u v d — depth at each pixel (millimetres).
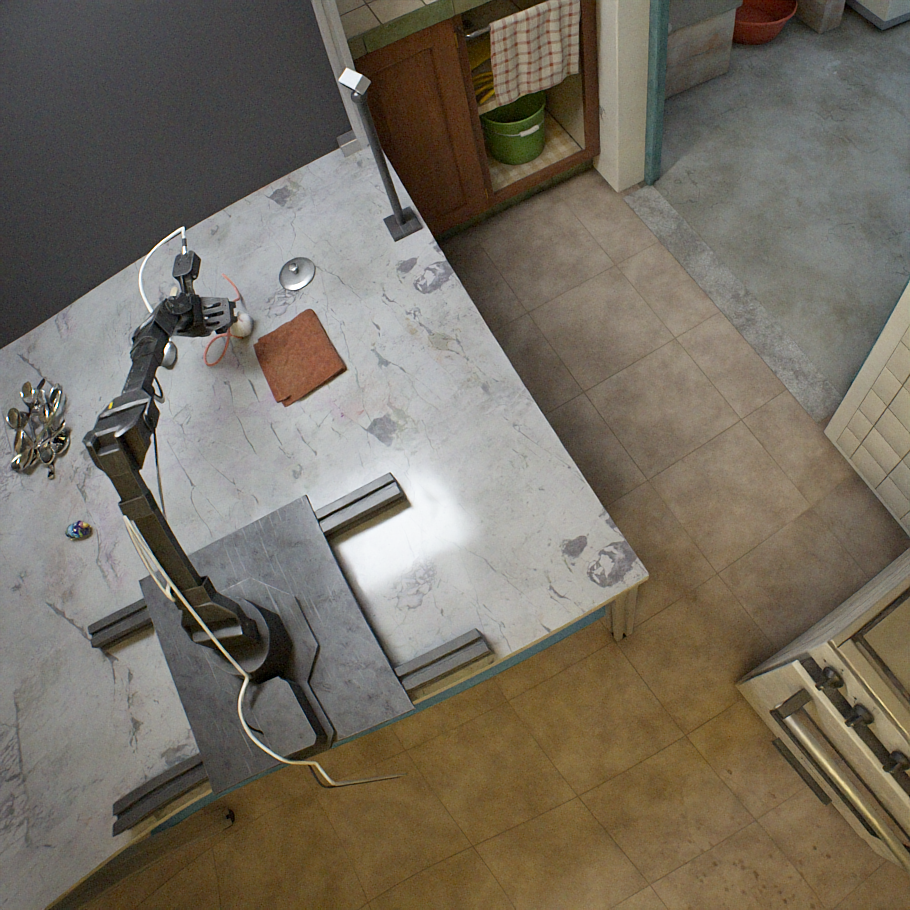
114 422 750
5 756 849
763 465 1910
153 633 956
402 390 1223
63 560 1010
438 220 2134
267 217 1436
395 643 989
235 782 799
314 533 1036
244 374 1237
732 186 2430
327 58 1349
